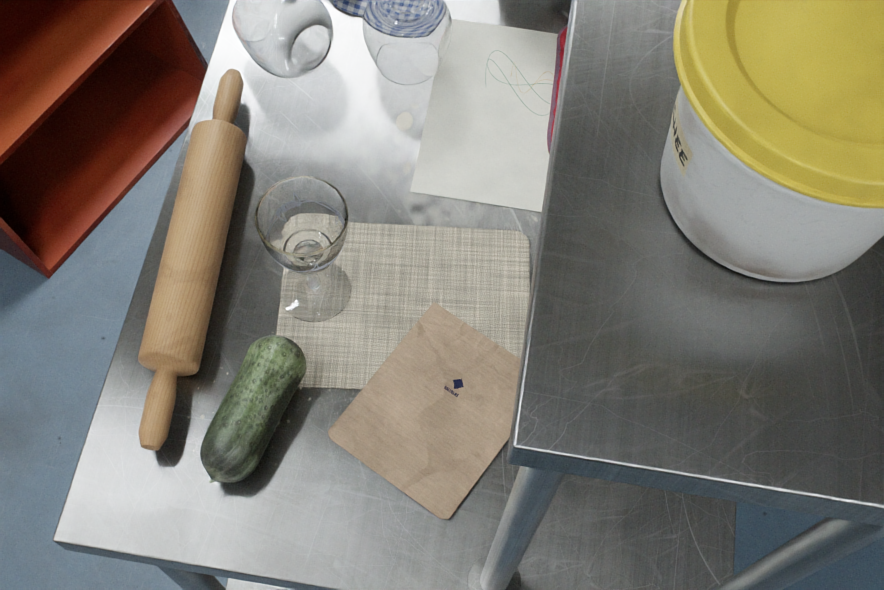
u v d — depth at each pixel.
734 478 0.468
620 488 0.937
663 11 0.586
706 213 0.487
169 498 0.919
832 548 0.591
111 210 2.073
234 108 1.061
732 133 0.415
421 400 0.962
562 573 0.902
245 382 0.914
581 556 0.909
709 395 0.486
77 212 2.053
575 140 0.545
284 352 0.923
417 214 1.054
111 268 2.017
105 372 1.924
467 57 1.141
